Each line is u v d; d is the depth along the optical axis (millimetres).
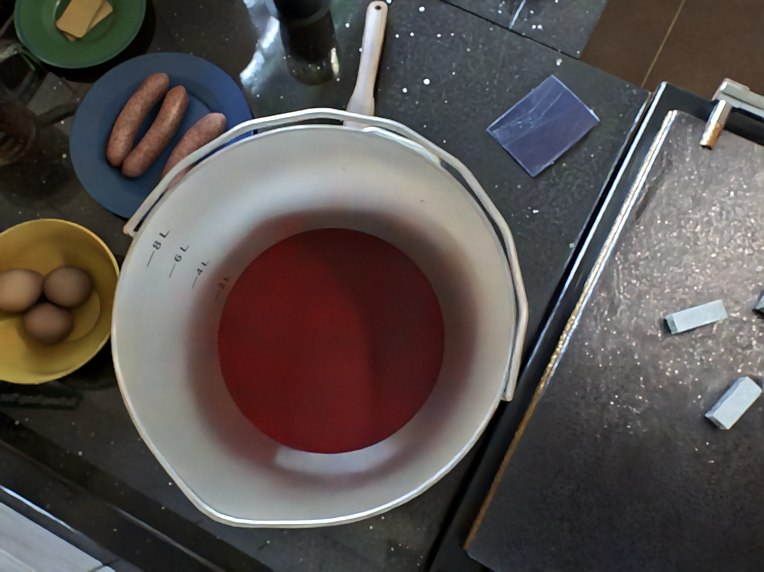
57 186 726
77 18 756
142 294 546
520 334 494
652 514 602
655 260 654
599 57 1739
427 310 652
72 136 721
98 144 723
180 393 566
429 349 644
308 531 639
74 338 681
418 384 636
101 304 685
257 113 738
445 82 739
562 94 727
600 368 632
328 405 635
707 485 606
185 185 544
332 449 625
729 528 598
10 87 754
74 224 646
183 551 633
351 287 659
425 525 637
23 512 555
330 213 651
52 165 731
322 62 749
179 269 584
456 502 657
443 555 633
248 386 641
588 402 626
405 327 649
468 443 487
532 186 709
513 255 507
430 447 536
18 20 754
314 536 638
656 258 654
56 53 746
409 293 656
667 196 668
